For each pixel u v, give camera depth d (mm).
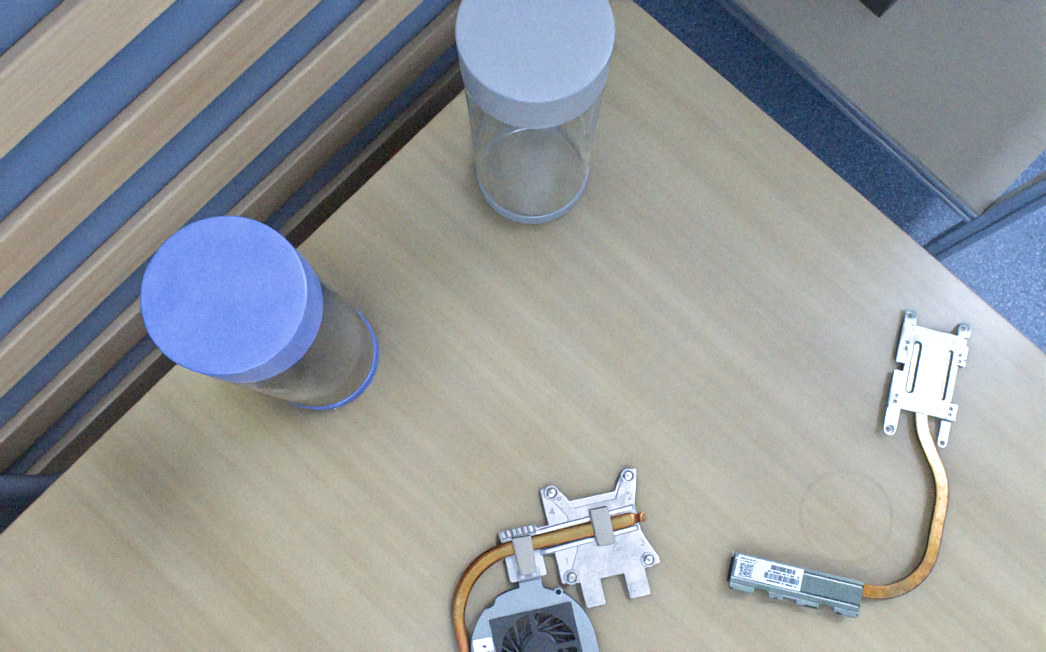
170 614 538
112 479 549
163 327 374
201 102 487
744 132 585
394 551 545
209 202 594
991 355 566
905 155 1264
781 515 551
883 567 547
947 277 573
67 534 544
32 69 375
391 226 574
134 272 586
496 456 554
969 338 568
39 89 387
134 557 543
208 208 599
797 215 578
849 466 555
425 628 539
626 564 540
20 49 367
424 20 636
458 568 544
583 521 542
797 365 564
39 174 442
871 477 555
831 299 570
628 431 557
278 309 375
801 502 552
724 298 570
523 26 394
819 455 556
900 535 550
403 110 725
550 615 536
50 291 526
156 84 454
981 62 1269
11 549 542
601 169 581
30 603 538
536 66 392
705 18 1516
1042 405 562
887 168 1482
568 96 391
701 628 541
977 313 570
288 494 549
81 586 540
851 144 1487
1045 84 1265
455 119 584
